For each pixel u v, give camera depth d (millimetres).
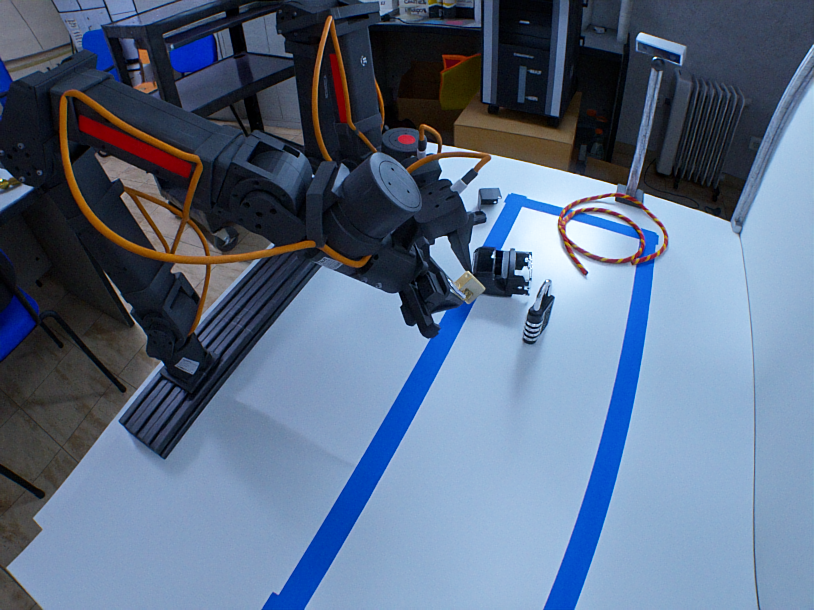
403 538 477
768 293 599
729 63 1789
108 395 1468
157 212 2279
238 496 515
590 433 550
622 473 507
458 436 563
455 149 1056
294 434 575
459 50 2355
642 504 475
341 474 535
